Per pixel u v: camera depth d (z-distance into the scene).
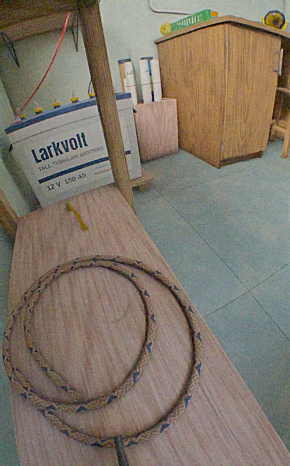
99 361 0.232
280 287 0.487
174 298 0.289
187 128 1.122
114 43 0.882
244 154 1.057
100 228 0.429
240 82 0.702
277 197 0.787
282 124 1.173
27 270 0.364
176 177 0.996
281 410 0.274
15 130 0.566
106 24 0.786
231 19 0.473
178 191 0.896
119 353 0.238
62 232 0.437
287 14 0.907
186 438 0.153
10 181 0.674
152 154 1.174
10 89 0.831
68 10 0.235
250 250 0.600
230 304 0.482
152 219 0.772
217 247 0.629
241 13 0.900
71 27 0.731
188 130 1.122
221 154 0.946
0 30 0.212
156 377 0.211
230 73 0.660
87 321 0.276
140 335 0.254
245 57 0.622
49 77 0.885
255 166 1.020
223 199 0.815
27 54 0.744
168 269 0.329
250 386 0.329
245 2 0.836
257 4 0.854
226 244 0.633
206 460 0.132
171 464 0.134
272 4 0.859
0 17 0.192
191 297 0.515
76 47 0.799
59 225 0.458
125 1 0.713
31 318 0.285
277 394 0.301
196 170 1.034
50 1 0.209
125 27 0.831
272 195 0.802
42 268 0.363
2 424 0.194
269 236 0.630
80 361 0.233
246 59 0.630
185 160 1.144
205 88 0.817
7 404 0.233
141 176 0.919
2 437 0.176
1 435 0.177
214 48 0.629
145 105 0.954
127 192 0.577
